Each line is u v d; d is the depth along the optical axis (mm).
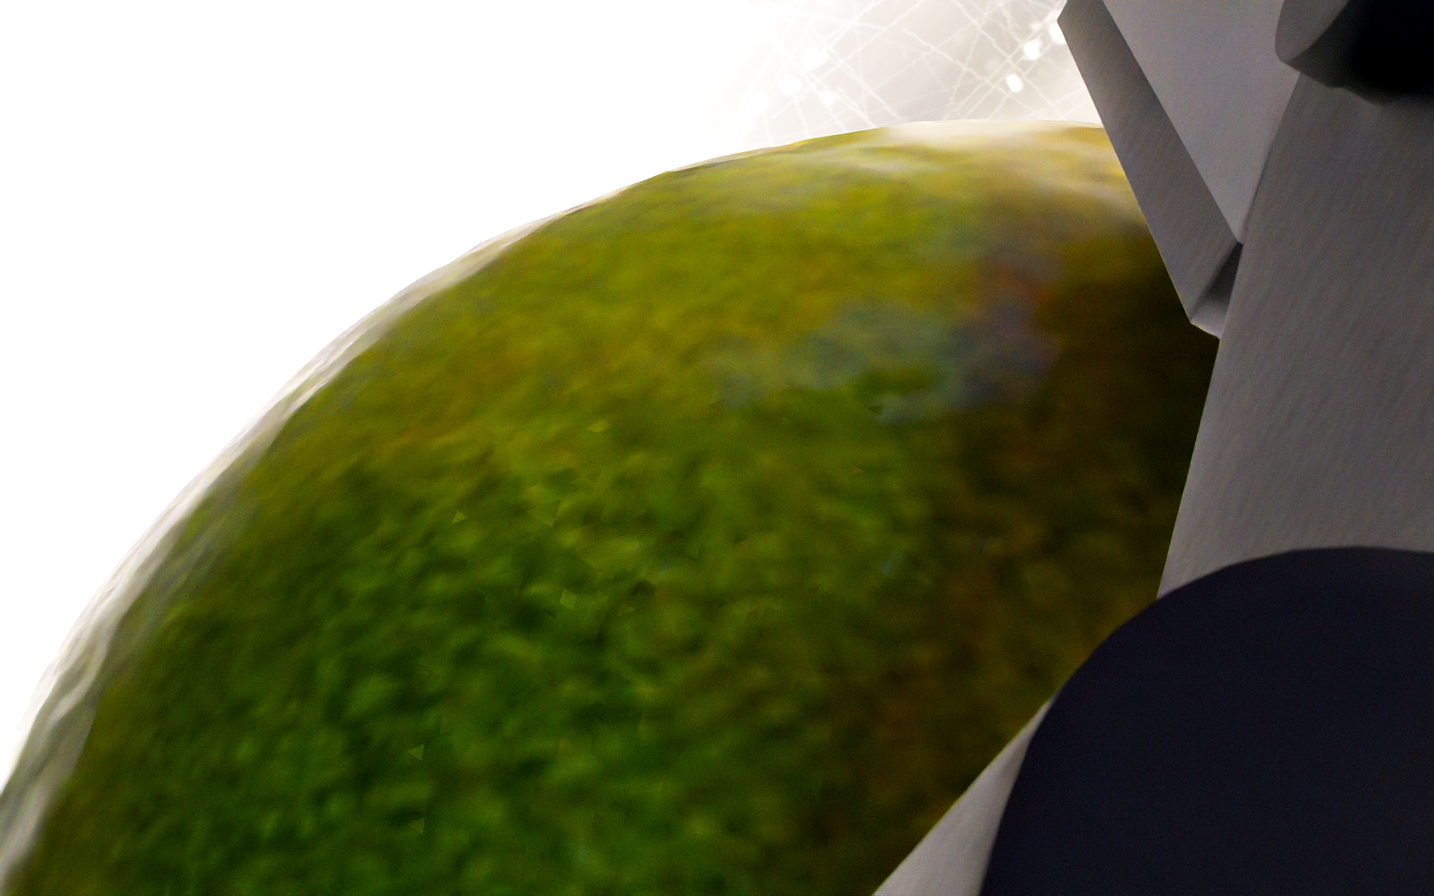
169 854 79
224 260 304
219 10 292
